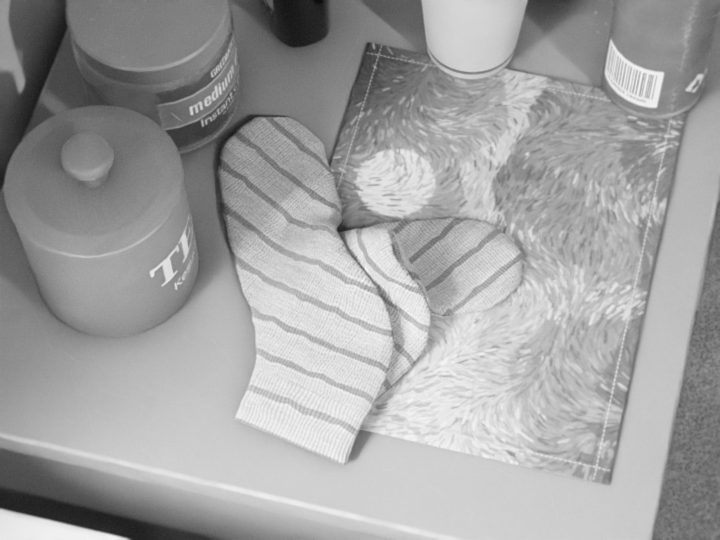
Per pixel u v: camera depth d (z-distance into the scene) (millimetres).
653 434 1104
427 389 1118
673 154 1193
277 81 1230
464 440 1102
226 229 1174
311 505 1087
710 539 1978
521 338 1133
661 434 1103
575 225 1170
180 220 1085
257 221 1169
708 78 1223
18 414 1119
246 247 1162
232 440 1108
